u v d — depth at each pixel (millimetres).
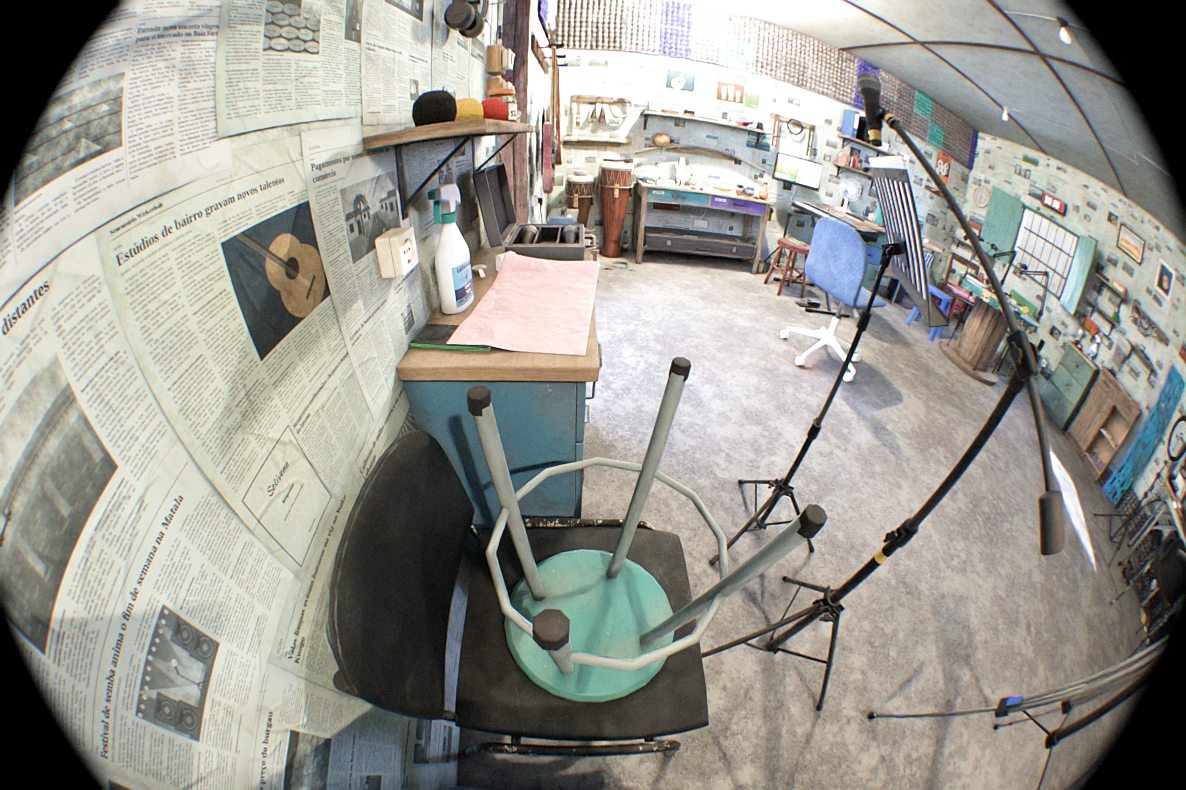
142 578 113
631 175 2957
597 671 530
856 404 1891
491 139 1072
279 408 307
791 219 3411
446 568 589
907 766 511
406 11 348
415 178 578
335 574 332
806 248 2752
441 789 517
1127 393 869
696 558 1198
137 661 78
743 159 2972
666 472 1491
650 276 3120
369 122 383
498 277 877
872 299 697
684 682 542
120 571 93
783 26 2025
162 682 92
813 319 2726
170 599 135
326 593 358
